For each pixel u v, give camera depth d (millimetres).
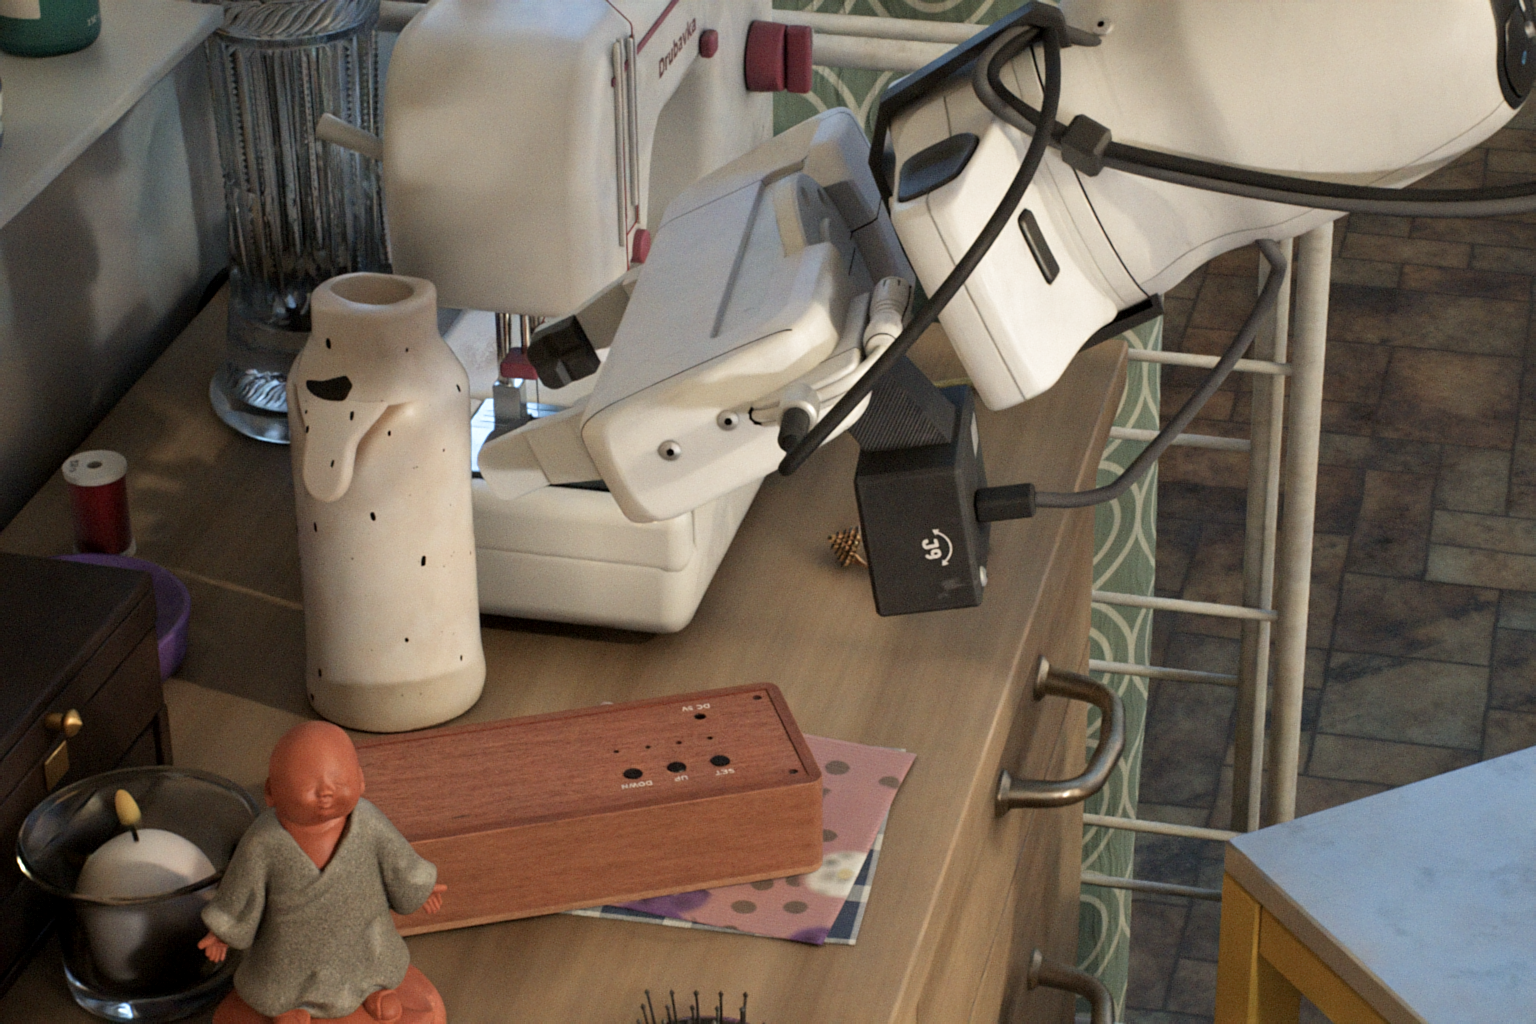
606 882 1233
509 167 1308
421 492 1300
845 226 1041
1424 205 937
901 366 1029
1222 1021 1498
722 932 1227
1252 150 944
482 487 1385
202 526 1496
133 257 1655
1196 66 943
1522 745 2902
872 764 1319
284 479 1534
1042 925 1648
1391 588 3137
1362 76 933
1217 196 956
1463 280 3722
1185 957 2642
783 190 1003
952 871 1276
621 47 1314
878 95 1736
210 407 1597
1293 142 942
